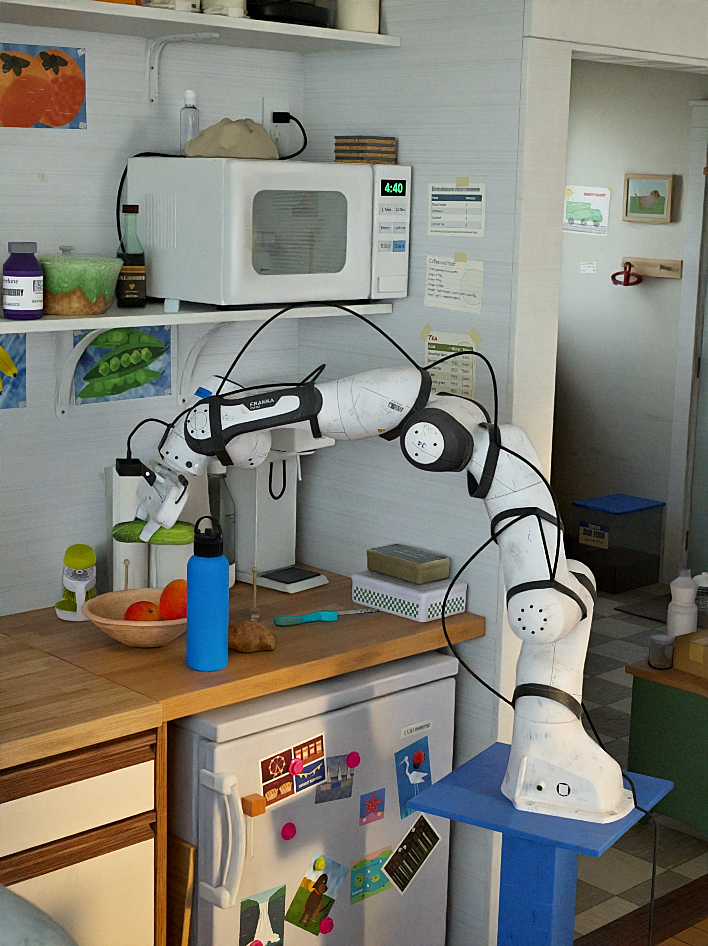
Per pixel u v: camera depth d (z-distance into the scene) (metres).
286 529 3.289
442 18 2.983
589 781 2.481
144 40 2.998
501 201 2.925
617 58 3.107
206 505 3.108
